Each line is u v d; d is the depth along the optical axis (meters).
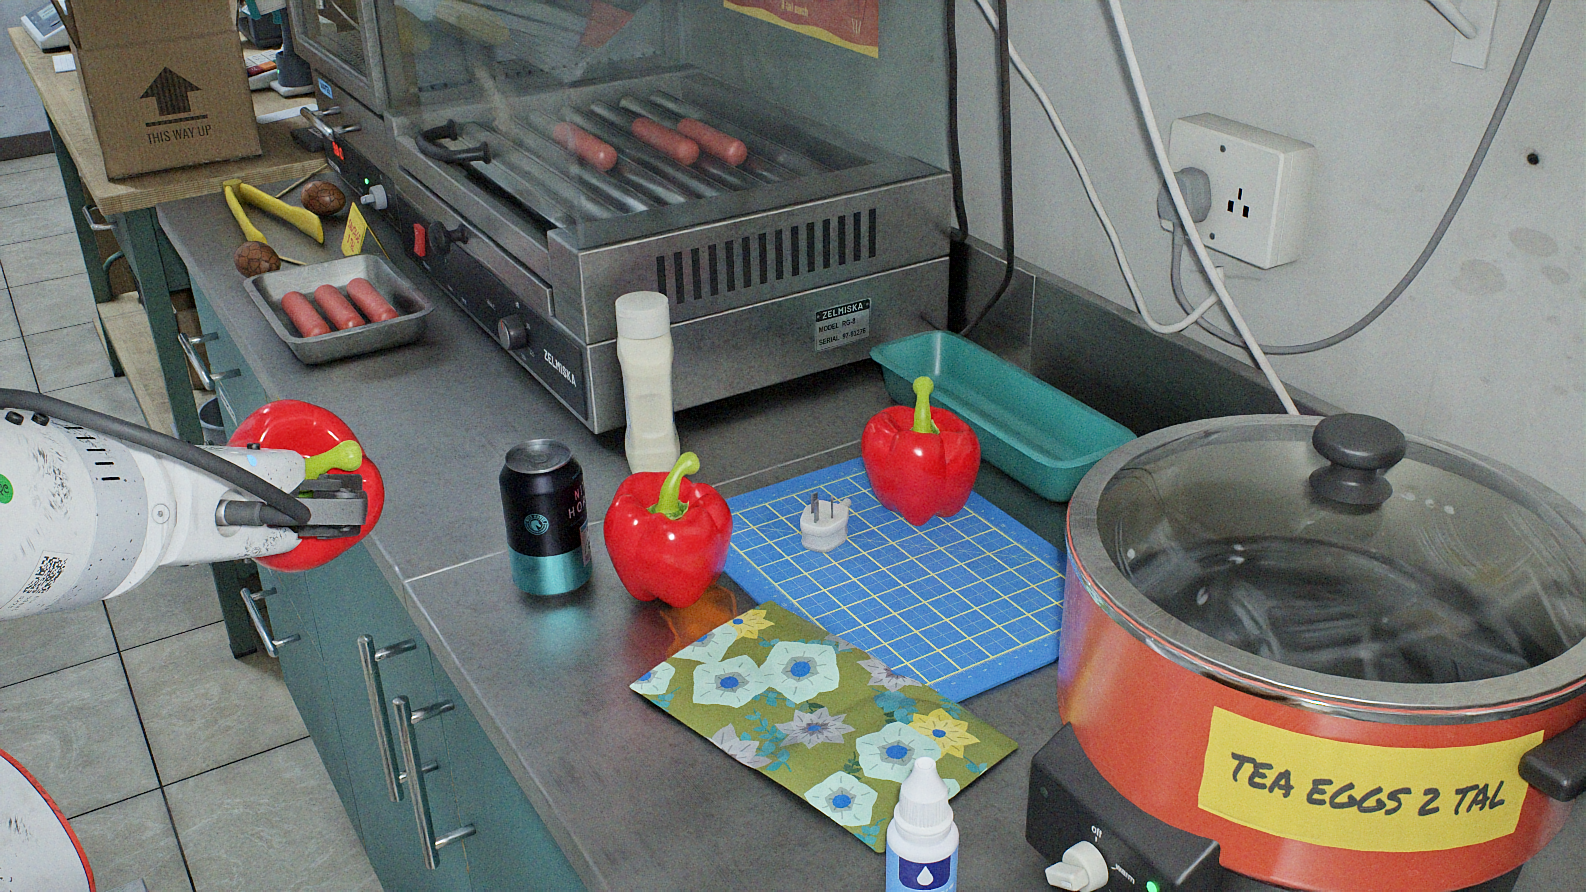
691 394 1.239
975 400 1.277
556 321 1.213
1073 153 1.161
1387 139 0.939
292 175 2.111
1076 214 1.227
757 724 0.885
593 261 1.137
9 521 0.480
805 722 0.889
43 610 0.534
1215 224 1.046
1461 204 0.904
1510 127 0.861
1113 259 1.202
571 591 1.022
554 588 1.007
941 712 0.883
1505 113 0.861
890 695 0.901
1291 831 0.647
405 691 1.269
